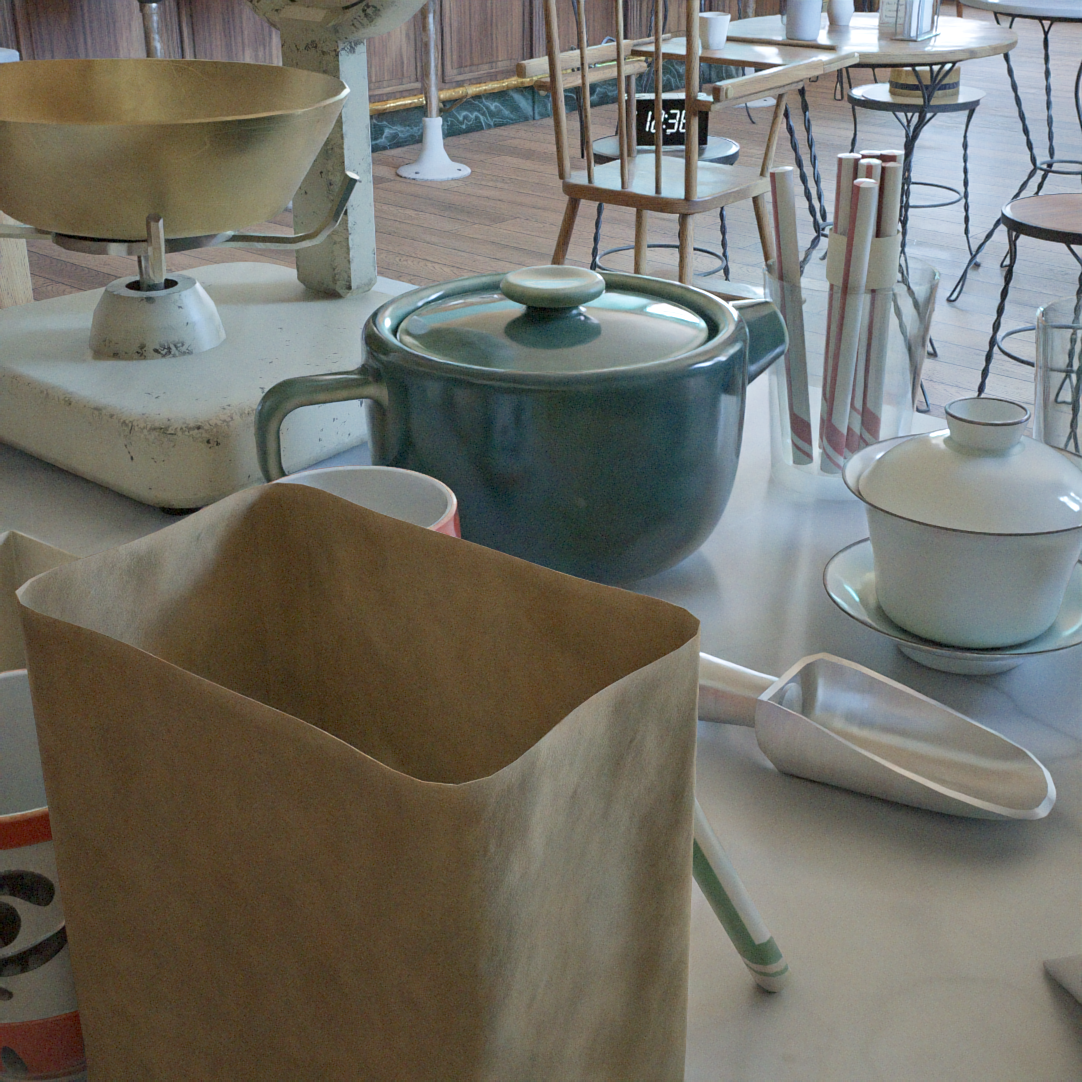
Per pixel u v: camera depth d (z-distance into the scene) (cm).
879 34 335.2
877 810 53.2
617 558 64.8
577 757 29.8
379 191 545.8
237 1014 33.6
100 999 36.7
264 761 30.1
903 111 427.1
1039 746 56.7
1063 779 54.8
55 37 497.9
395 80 604.5
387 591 38.0
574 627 34.7
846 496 76.8
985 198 530.8
